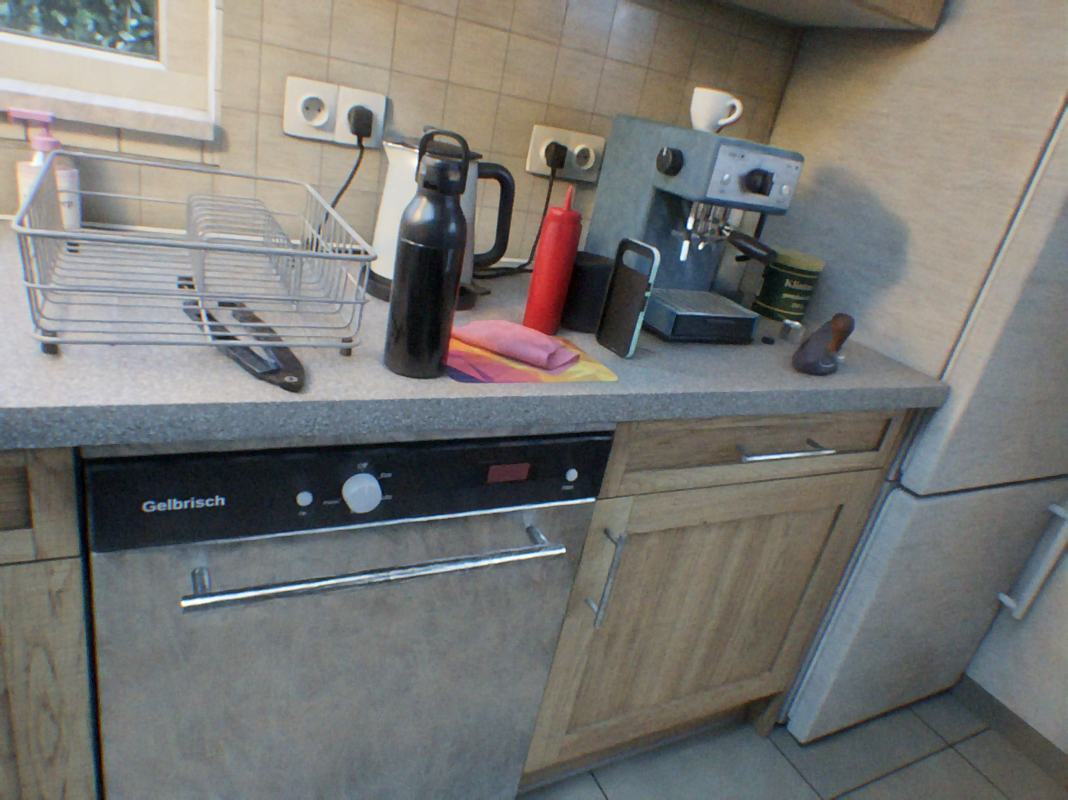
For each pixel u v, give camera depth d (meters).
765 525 1.237
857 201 1.397
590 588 1.080
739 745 1.568
